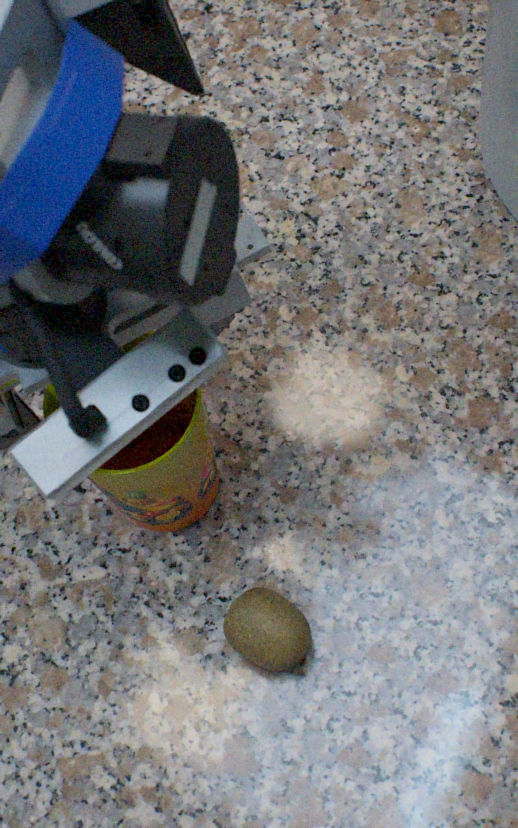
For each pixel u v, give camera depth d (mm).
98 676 581
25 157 294
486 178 690
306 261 678
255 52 754
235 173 352
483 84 653
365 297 663
